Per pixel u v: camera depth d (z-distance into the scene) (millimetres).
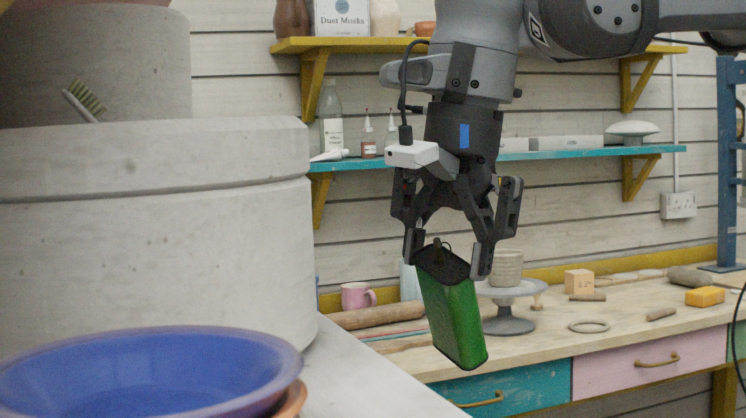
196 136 309
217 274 319
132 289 299
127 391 253
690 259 2722
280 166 347
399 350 1830
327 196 2214
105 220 294
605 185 2573
